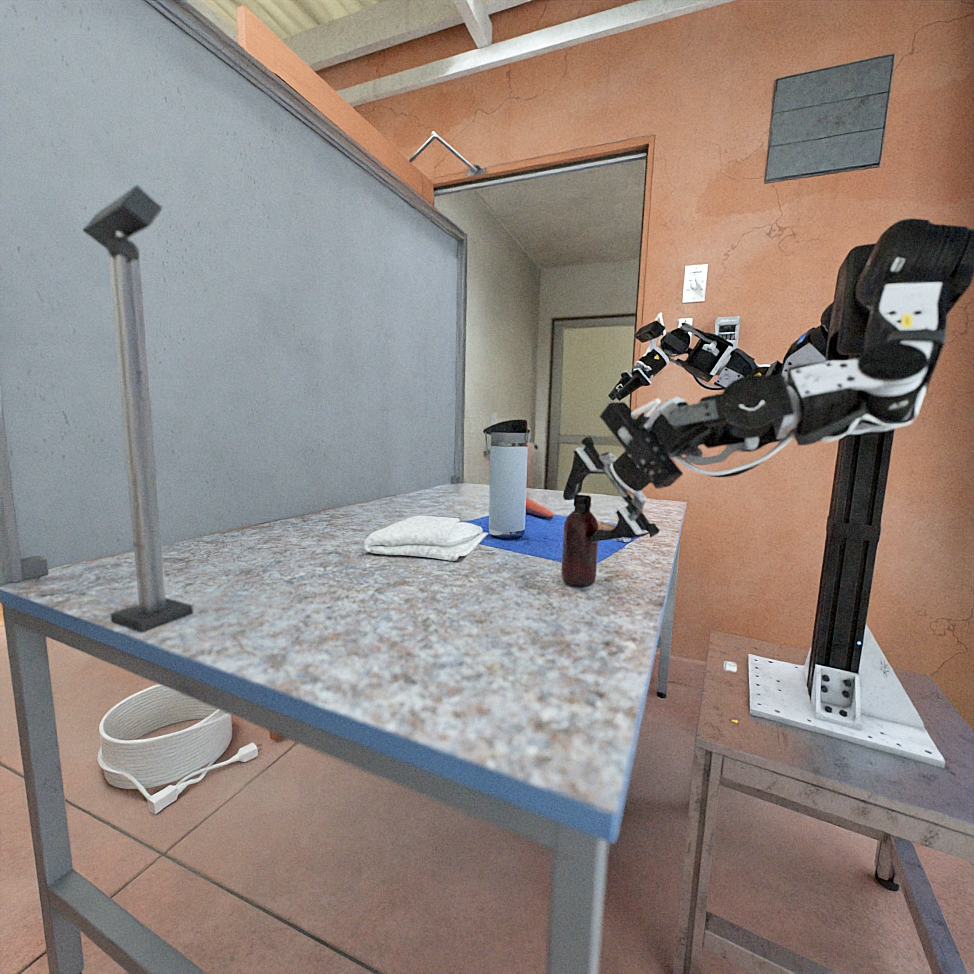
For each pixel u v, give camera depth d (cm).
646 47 153.8
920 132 131.2
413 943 84.7
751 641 105.8
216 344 94.7
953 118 128.3
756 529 158.9
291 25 191.4
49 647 187.6
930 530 141.2
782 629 159.7
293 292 110.7
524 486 97.9
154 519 54.5
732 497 160.5
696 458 60.3
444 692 42.4
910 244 55.6
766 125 144.3
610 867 100.3
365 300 133.6
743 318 152.8
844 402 50.0
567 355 351.8
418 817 111.7
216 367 95.1
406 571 76.3
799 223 144.1
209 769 122.9
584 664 48.0
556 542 97.5
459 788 35.9
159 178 82.4
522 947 84.5
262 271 102.5
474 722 38.2
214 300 93.5
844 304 70.6
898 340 50.8
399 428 154.3
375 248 135.5
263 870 97.6
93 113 73.1
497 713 39.5
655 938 86.6
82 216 73.1
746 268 150.8
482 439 266.1
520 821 33.9
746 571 161.7
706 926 75.9
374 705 40.2
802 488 152.4
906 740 71.5
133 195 45.6
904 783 64.0
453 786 36.1
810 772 65.6
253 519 106.1
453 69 175.9
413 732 36.8
